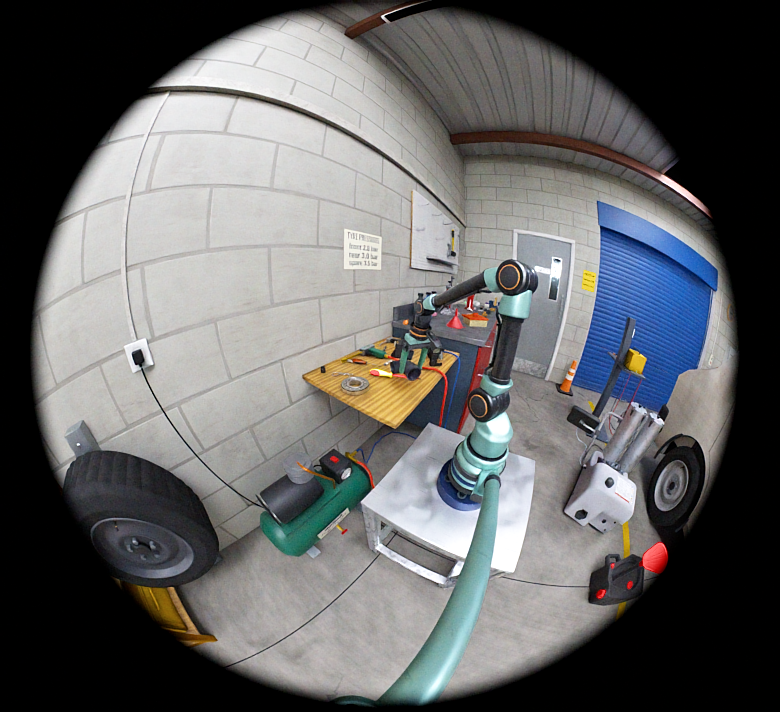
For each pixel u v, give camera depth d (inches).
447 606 2.09
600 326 66.29
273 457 30.60
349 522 33.34
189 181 9.35
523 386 86.49
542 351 89.30
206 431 19.48
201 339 17.87
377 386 30.70
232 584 11.97
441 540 12.67
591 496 20.24
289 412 32.42
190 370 17.09
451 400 46.13
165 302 12.79
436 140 47.85
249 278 21.51
